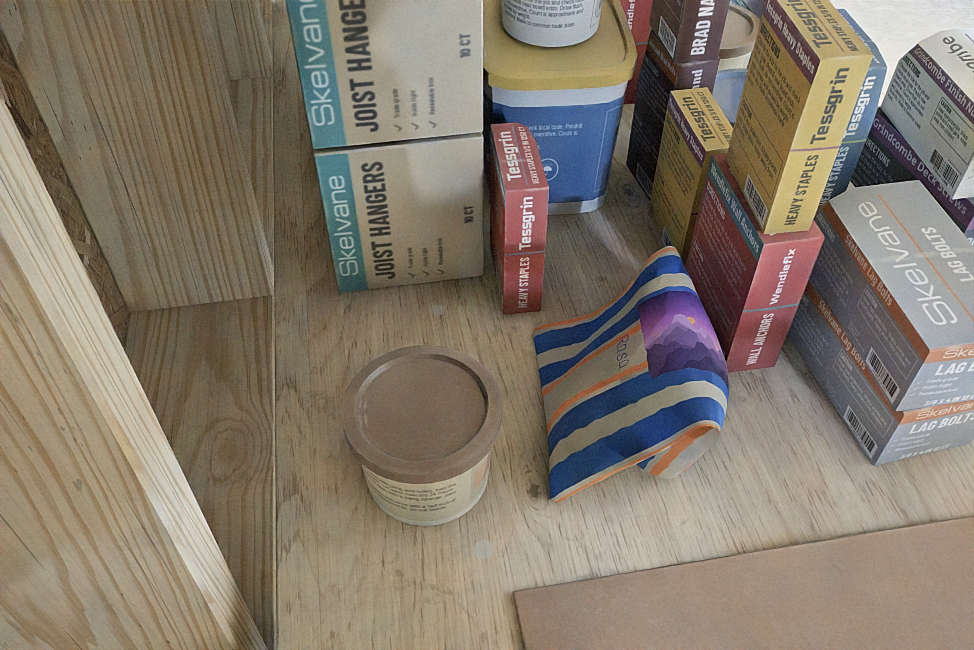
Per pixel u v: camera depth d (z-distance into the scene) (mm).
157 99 675
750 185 517
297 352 602
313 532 507
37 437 325
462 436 473
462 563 494
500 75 597
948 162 566
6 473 338
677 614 468
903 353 482
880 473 534
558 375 575
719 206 556
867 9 1316
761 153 496
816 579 482
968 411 513
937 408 501
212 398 765
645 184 715
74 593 412
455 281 650
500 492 525
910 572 485
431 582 486
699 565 487
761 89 489
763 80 485
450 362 508
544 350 595
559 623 465
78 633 442
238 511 688
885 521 512
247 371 786
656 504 520
